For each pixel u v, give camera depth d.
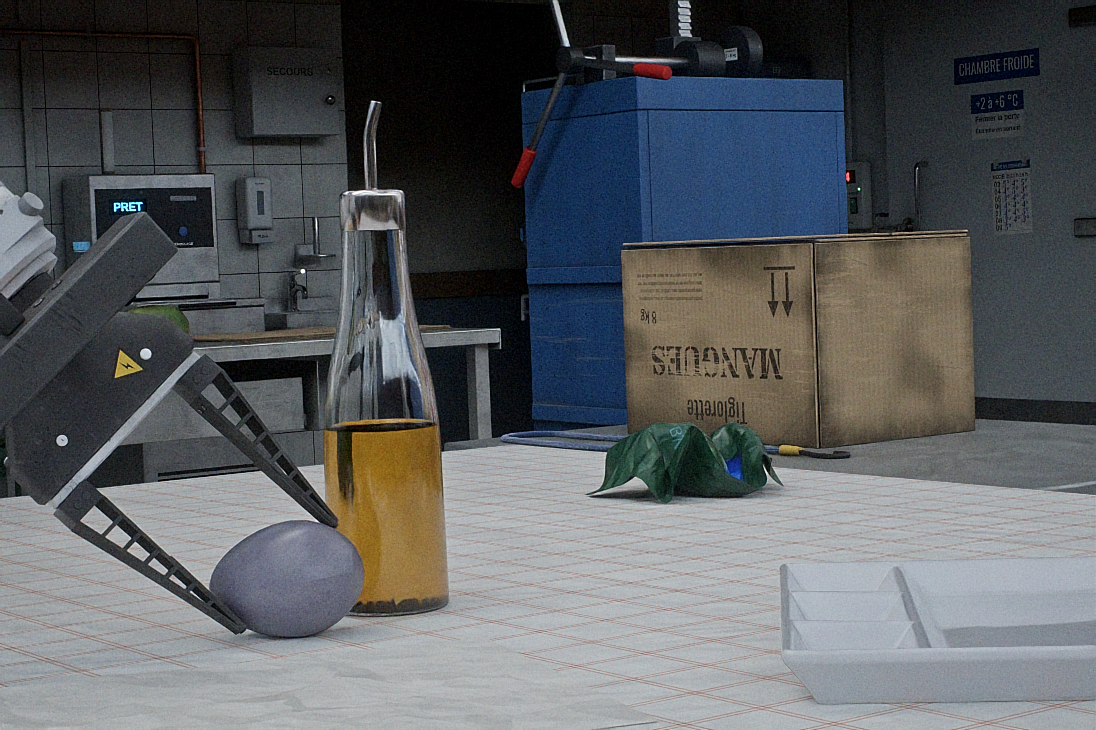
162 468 7.006
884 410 2.530
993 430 2.618
